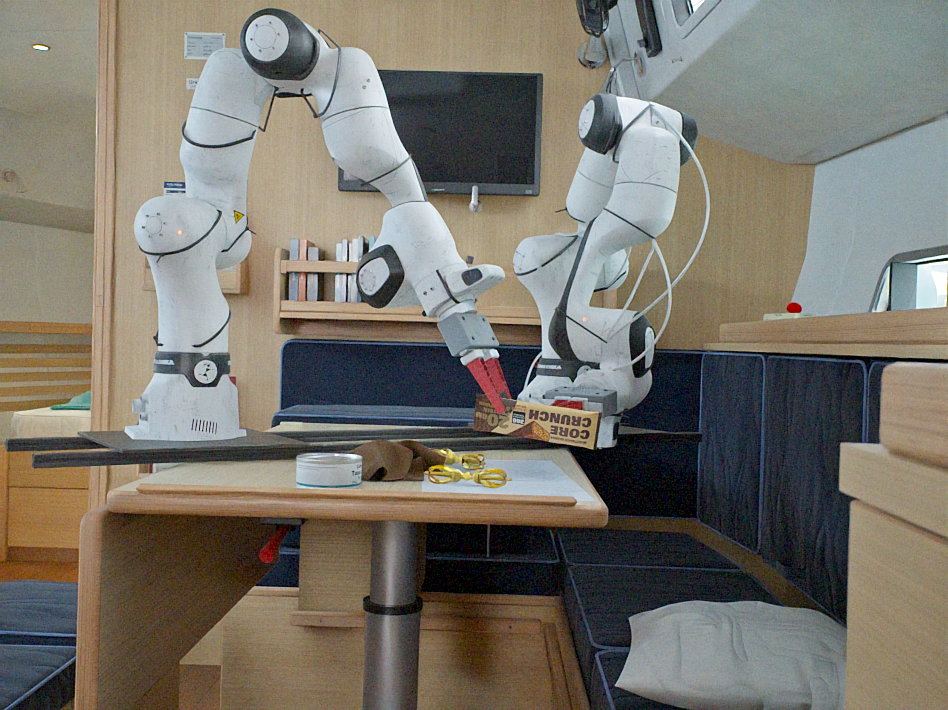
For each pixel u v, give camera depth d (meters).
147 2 2.955
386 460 1.483
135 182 2.965
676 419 2.862
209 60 1.674
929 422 0.362
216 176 1.686
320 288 2.892
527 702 2.402
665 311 2.936
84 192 5.733
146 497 1.300
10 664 1.573
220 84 1.654
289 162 2.954
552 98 2.933
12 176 5.256
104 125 2.952
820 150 2.708
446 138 2.846
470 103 2.843
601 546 2.574
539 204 2.939
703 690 1.393
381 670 1.754
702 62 2.317
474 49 2.935
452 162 2.847
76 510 4.226
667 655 1.432
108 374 2.966
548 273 2.058
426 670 2.407
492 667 2.403
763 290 2.928
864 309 2.453
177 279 1.651
